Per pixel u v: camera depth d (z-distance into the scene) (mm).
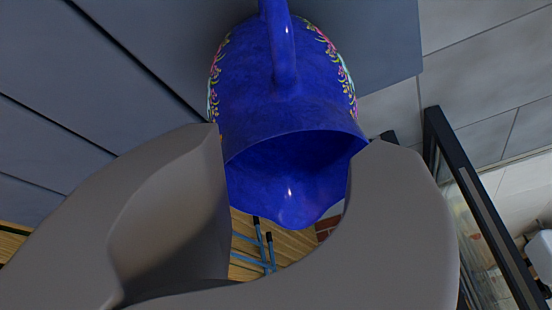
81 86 258
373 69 302
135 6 213
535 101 1470
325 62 184
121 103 281
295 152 258
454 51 1105
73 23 214
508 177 2236
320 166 238
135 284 74
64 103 269
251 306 51
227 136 175
